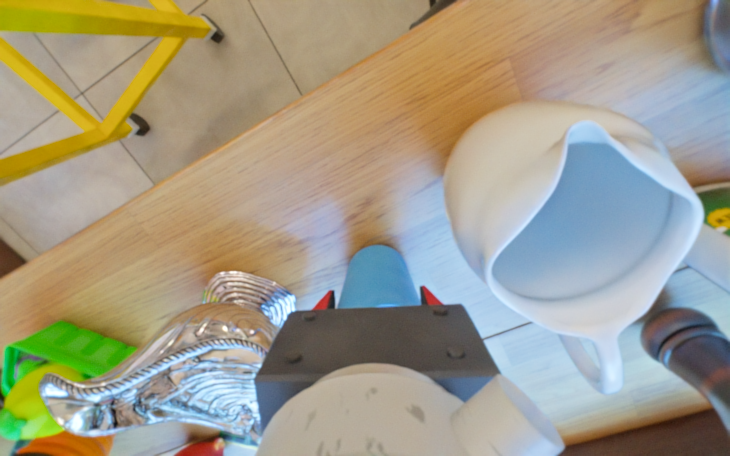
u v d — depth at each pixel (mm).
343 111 266
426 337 141
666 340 295
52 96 883
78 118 904
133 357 253
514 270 232
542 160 150
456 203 190
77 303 359
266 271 331
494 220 165
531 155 158
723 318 331
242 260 327
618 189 213
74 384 224
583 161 236
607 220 219
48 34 1009
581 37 238
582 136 147
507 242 161
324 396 97
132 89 867
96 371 332
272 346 144
